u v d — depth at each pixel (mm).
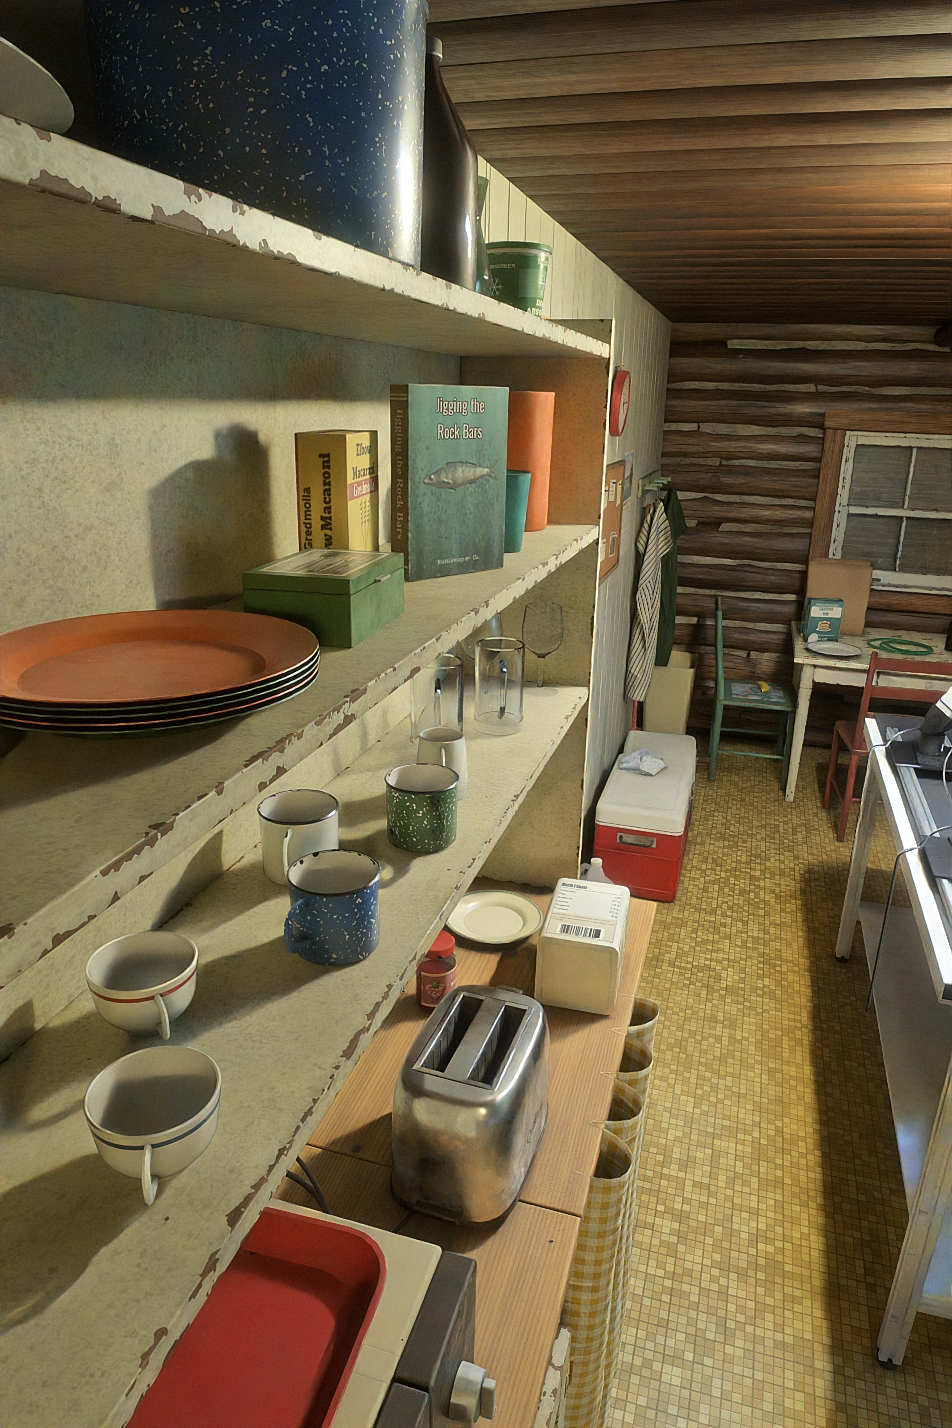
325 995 808
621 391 3102
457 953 1638
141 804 477
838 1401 1746
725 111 1303
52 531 707
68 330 696
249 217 462
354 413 1202
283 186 600
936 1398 1750
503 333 1015
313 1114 679
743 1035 2804
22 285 626
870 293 3277
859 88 1184
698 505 4972
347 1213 1104
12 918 370
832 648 4360
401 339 1156
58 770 517
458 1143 1042
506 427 1111
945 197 1768
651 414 4314
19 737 565
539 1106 1173
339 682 689
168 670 632
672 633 4982
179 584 876
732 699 4561
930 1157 1645
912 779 2349
